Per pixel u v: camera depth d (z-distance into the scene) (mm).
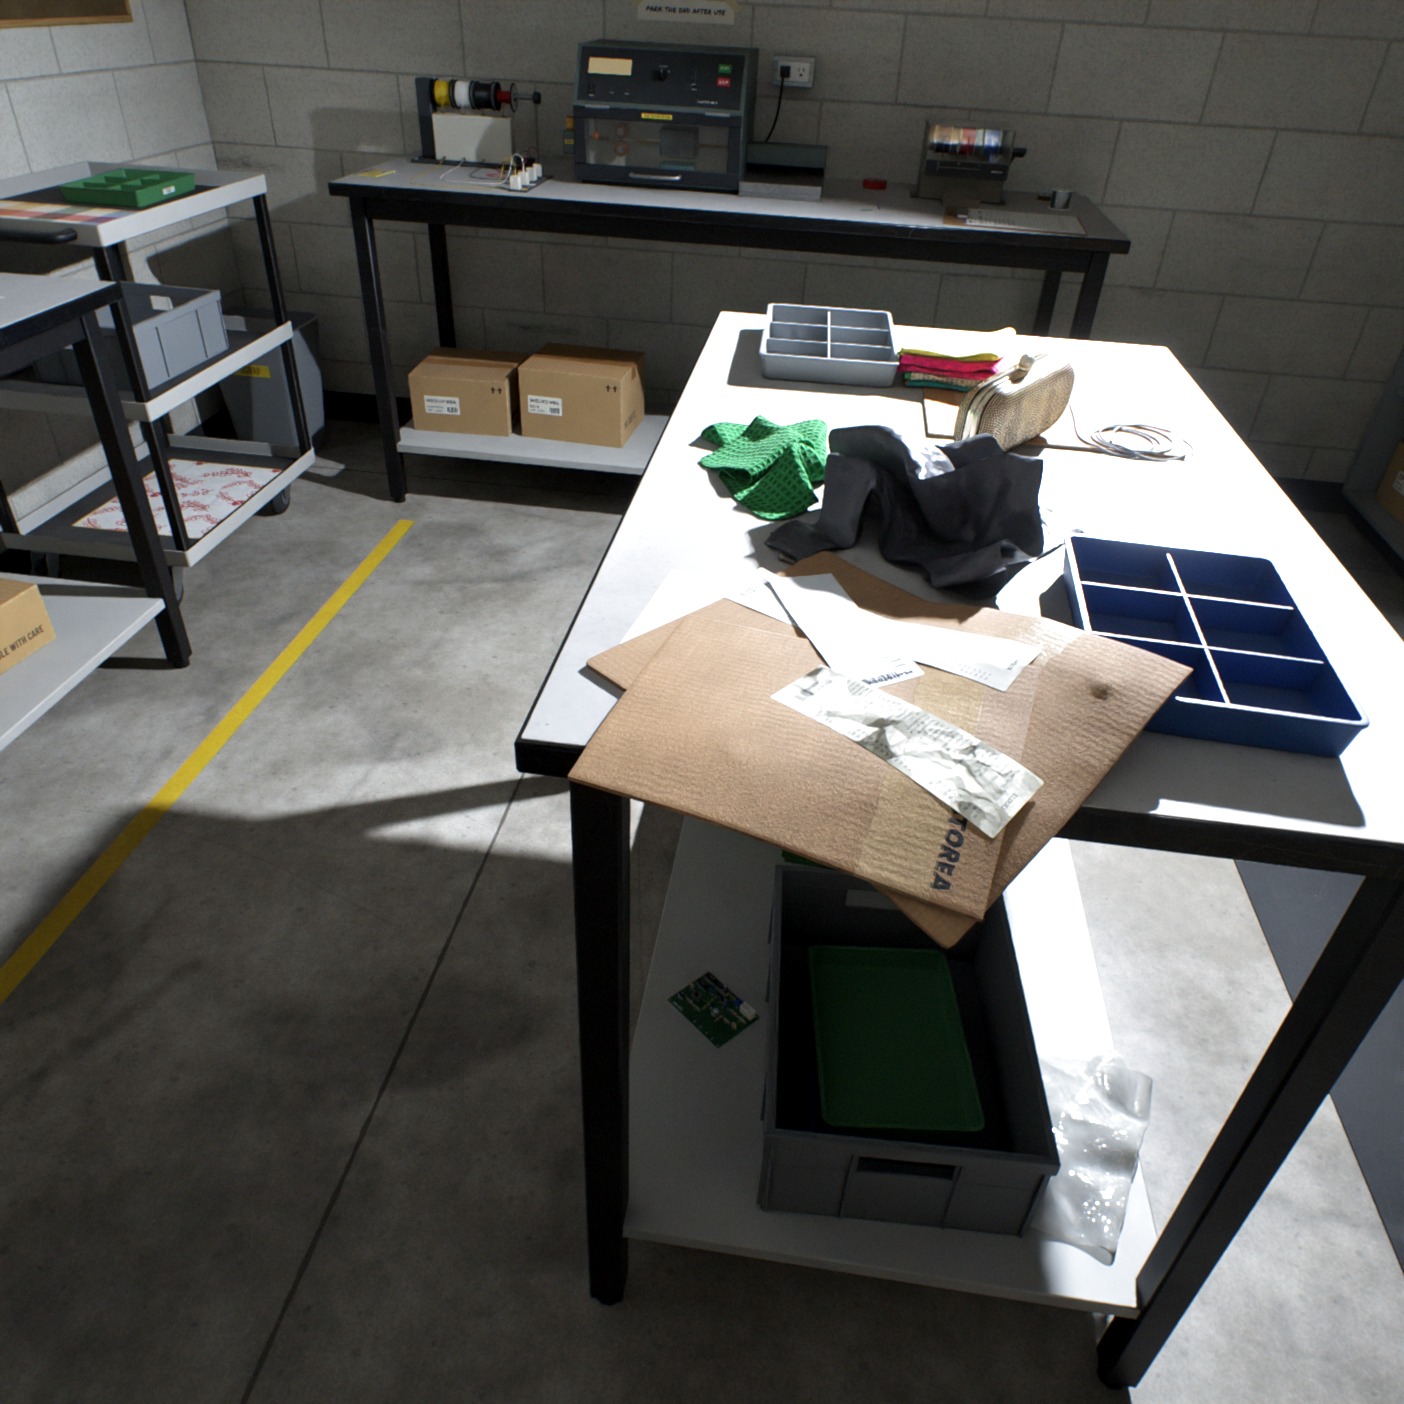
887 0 2670
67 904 1704
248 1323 1195
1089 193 2855
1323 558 1004
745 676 771
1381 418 3037
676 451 1157
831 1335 1212
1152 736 748
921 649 797
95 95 2599
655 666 779
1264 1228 1341
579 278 3169
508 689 2267
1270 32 2601
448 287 3168
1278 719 721
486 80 2899
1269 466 3208
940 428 1241
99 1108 1408
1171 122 2736
